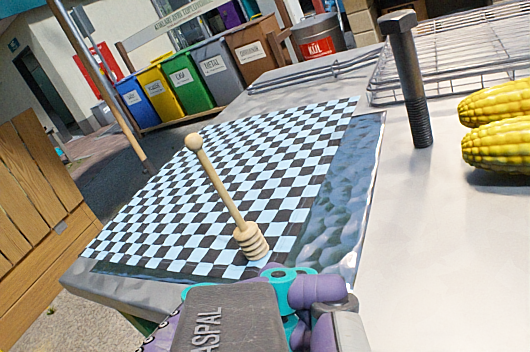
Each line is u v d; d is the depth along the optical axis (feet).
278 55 8.677
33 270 5.499
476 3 6.866
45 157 5.550
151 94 11.438
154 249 1.097
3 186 4.887
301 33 7.814
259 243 0.839
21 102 22.211
